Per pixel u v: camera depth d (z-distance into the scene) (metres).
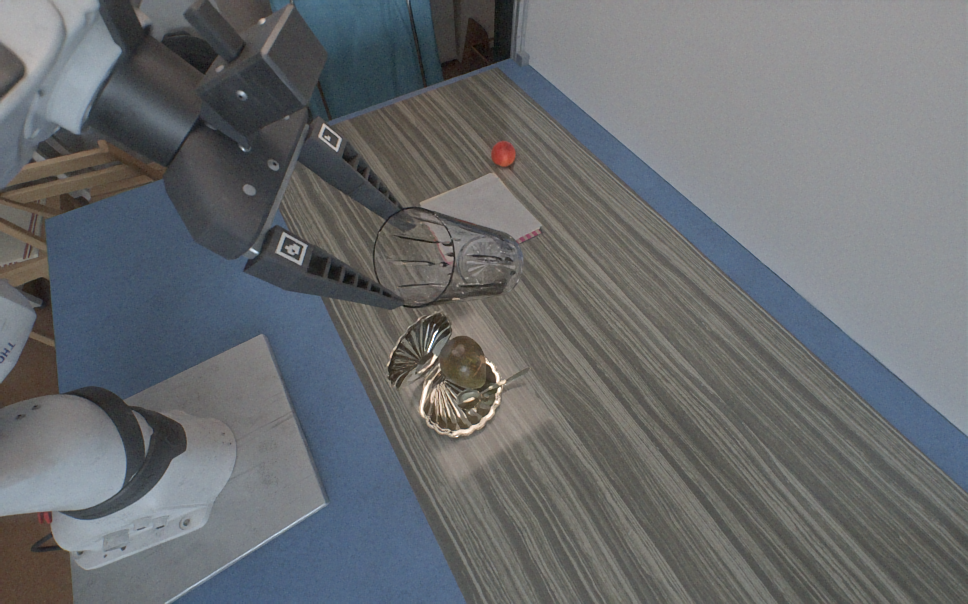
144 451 0.409
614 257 0.741
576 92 0.957
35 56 0.120
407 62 1.611
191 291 0.697
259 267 0.195
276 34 0.144
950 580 0.494
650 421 0.589
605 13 0.779
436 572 0.495
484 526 0.519
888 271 0.572
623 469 0.555
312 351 0.643
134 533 0.488
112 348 0.642
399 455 0.561
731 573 0.496
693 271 0.727
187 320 0.668
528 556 0.502
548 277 0.717
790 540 0.514
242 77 0.144
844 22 0.487
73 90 0.142
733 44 0.607
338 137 0.250
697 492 0.542
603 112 0.911
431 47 1.576
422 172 0.849
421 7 1.436
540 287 0.706
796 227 0.656
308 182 0.831
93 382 0.613
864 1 0.464
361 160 0.266
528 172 0.853
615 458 0.562
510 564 0.498
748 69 0.605
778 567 0.499
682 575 0.494
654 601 0.481
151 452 0.418
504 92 0.996
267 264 0.192
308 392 0.609
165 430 0.443
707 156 0.735
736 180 0.708
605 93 0.879
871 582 0.492
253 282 0.708
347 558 0.502
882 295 0.594
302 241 0.205
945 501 0.539
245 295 0.694
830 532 0.519
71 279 0.707
